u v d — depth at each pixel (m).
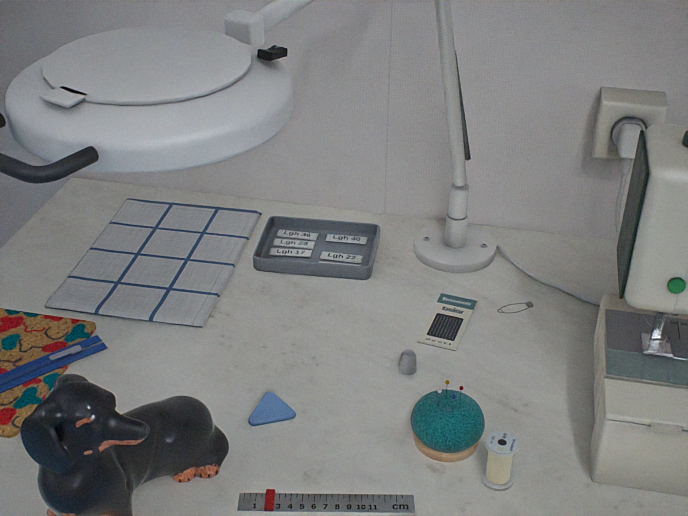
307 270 1.069
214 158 0.542
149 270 1.072
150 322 0.998
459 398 0.837
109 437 0.694
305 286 1.057
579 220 1.149
